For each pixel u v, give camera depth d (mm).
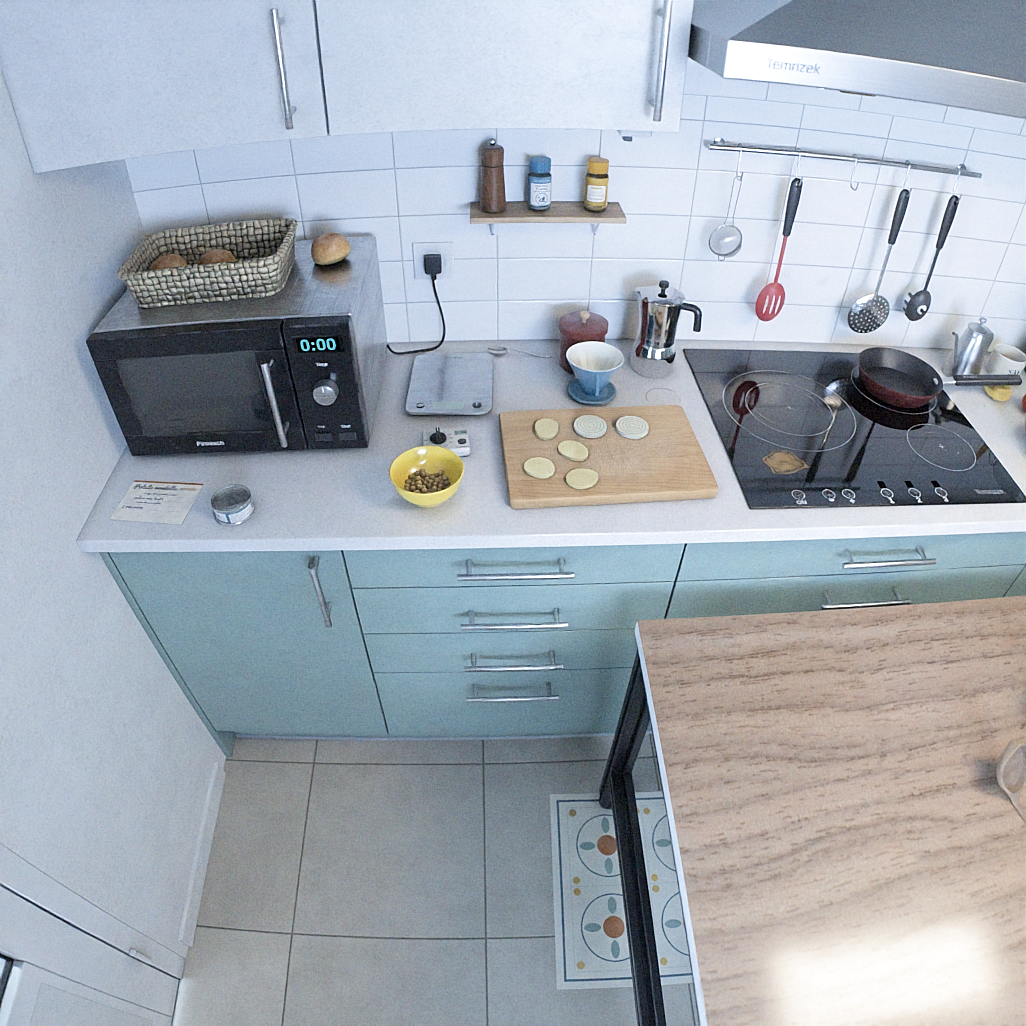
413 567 1224
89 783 1094
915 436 1294
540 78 893
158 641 1383
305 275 1209
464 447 1245
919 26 744
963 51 738
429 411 1330
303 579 1243
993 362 1464
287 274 1199
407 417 1347
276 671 1457
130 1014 1101
